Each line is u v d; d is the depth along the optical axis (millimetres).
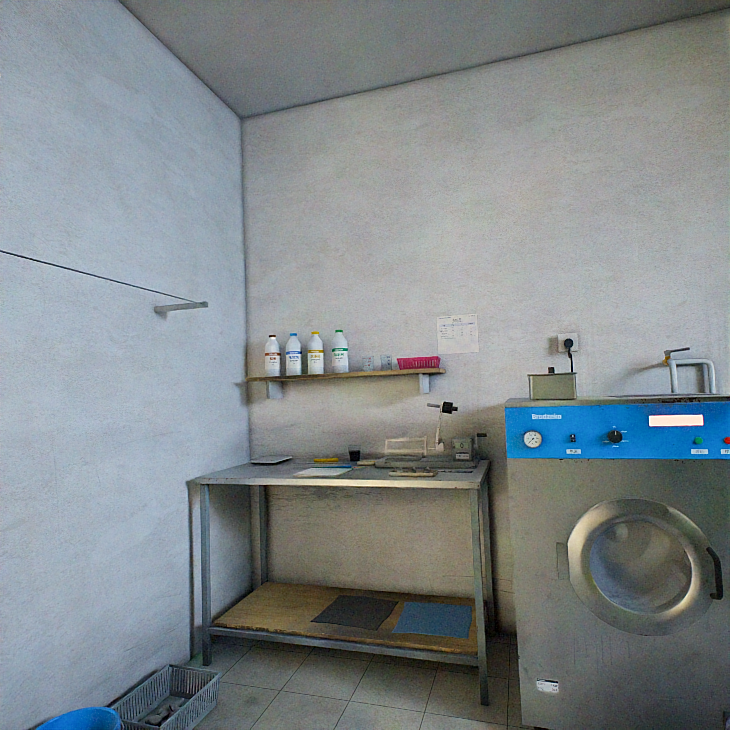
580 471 1725
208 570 2347
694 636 1609
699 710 1598
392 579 2689
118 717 1582
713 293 2310
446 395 2645
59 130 1835
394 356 2737
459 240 2659
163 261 2332
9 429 1597
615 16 2357
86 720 1631
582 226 2484
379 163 2808
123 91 2152
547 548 1746
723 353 2288
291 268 2941
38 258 1725
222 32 2356
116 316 2042
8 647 1564
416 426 2685
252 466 2648
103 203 2011
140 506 2114
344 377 2753
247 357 3002
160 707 1955
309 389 2876
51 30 1830
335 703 1999
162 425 2267
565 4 2269
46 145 1781
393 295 2753
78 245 1884
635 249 2411
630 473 1680
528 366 2531
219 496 2659
